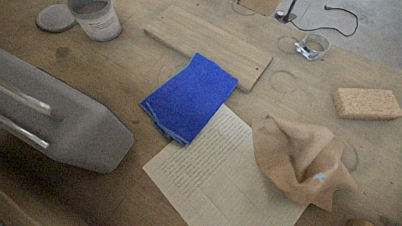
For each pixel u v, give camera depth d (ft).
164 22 1.645
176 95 1.361
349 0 6.555
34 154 1.196
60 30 1.648
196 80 1.418
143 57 1.551
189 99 1.335
